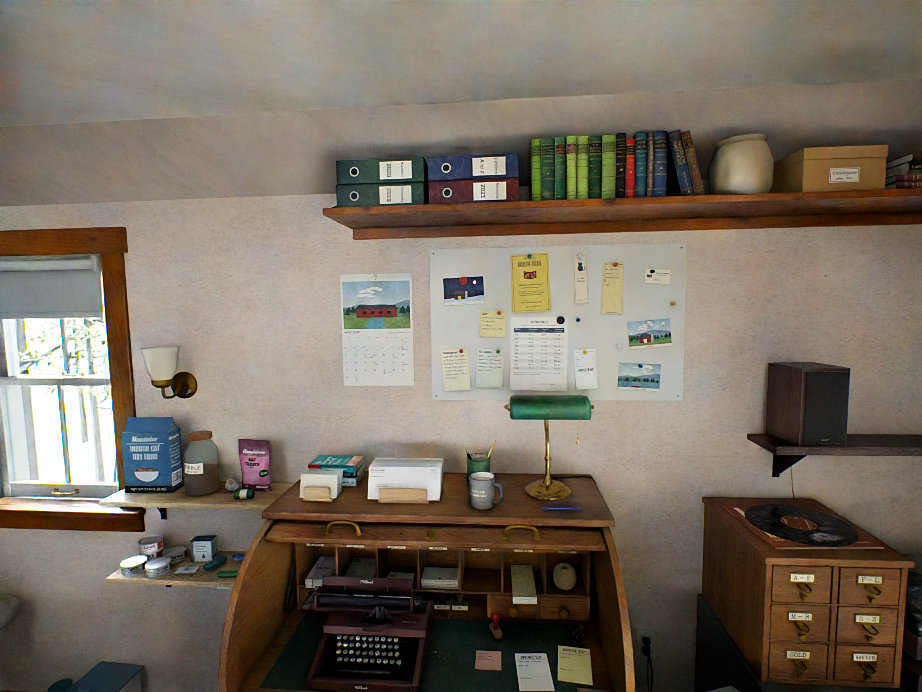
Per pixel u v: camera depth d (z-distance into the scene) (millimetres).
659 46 1205
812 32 1150
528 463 1857
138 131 1648
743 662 1466
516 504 1545
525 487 1660
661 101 1489
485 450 1867
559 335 1792
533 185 1511
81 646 2098
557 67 1305
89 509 2005
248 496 1771
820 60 1286
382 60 1253
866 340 1713
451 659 1415
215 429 1955
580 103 1505
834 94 1448
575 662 1394
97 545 2048
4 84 1345
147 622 2060
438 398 1852
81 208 1922
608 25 1110
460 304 1811
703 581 1784
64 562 2069
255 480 1843
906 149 1583
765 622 1370
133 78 1326
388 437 1895
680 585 1847
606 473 1834
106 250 1905
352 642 1417
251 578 1386
